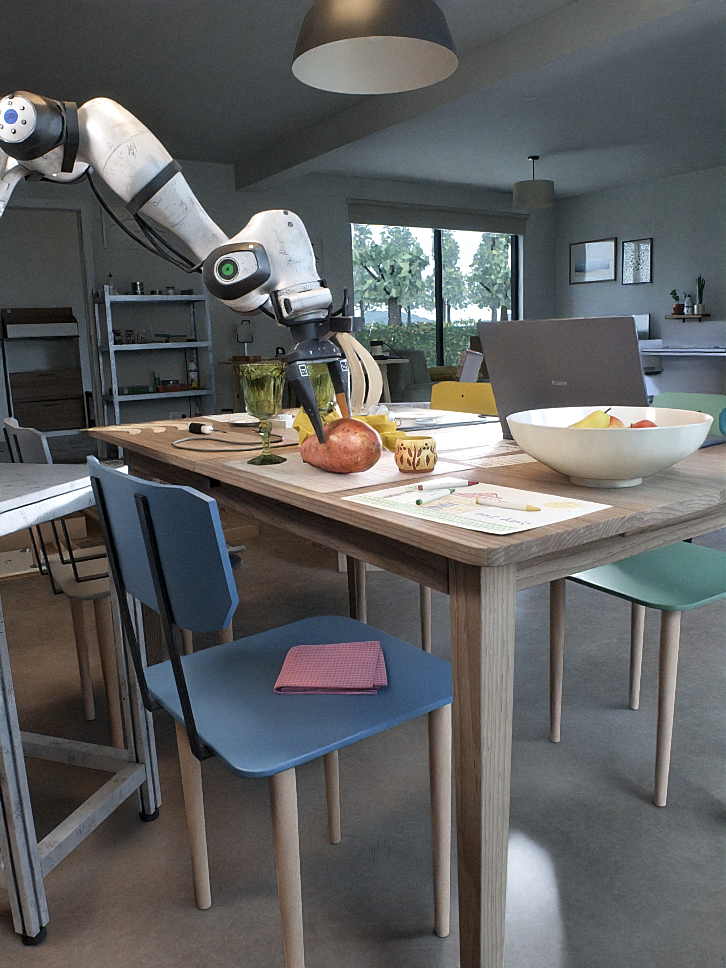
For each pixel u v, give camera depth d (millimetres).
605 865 1362
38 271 8260
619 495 1006
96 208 6318
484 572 895
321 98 5100
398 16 1372
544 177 8001
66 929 1245
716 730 1808
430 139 6295
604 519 883
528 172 7727
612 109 5535
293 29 3914
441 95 4543
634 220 8492
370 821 1520
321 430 1180
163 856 1429
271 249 1170
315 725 1017
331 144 5589
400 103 4871
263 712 1058
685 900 1264
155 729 1915
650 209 8303
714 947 1159
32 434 1502
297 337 1199
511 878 1341
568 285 9403
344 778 1676
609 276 8864
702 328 5237
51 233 8282
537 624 2525
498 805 968
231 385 7237
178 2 3528
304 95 5021
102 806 1375
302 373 1157
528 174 7827
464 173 7696
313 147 5797
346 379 1269
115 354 6576
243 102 5118
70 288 8477
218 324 7080
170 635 924
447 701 1084
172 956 1186
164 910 1288
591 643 2353
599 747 1760
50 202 6095
